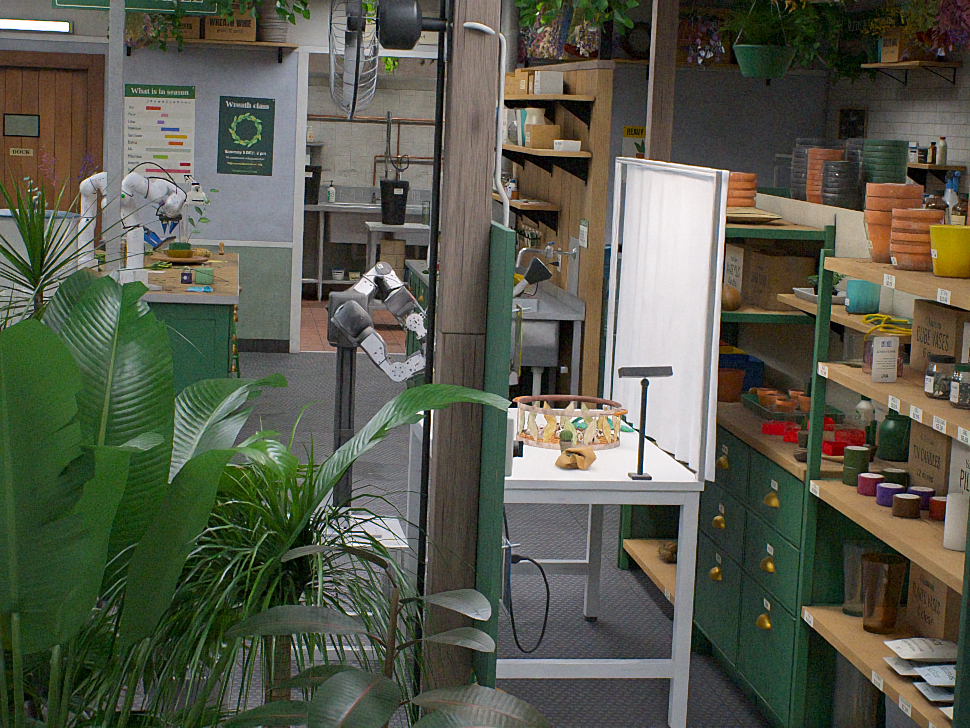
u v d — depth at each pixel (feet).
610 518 28.885
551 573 22.786
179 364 30.446
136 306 11.191
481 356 12.393
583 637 22.248
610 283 22.541
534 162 33.810
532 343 30.434
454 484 12.483
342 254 60.587
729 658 20.103
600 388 30.736
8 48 44.570
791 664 17.864
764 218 21.986
